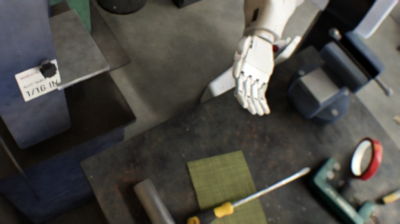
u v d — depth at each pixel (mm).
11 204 1448
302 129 741
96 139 945
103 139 1023
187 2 2174
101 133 938
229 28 2095
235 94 649
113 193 675
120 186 683
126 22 2129
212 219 614
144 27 2105
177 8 2193
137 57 1978
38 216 1360
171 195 670
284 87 806
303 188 664
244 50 633
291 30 2085
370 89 1825
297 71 802
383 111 1738
